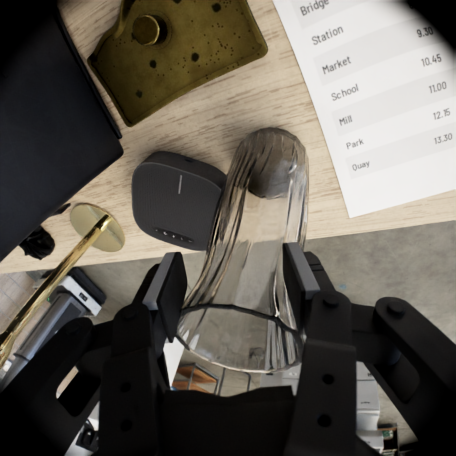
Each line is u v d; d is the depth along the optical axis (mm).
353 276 1646
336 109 223
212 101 243
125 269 2145
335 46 192
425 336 60
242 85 228
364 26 177
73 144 216
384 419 3446
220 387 2627
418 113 207
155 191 289
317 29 187
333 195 280
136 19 181
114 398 50
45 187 188
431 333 61
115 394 51
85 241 368
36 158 182
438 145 219
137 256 426
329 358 54
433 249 1378
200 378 3354
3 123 158
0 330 2088
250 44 196
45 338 1833
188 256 1861
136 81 233
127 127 279
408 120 213
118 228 385
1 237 152
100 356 77
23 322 265
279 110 236
